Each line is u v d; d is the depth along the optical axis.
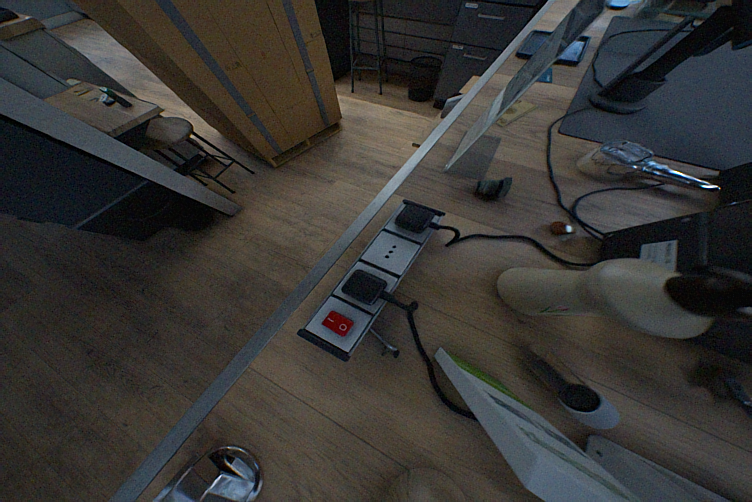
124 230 1.046
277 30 0.841
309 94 1.151
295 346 0.218
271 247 1.126
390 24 1.587
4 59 0.465
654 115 0.371
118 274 1.078
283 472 0.175
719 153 0.325
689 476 0.167
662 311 0.109
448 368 0.173
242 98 0.934
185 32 0.677
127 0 0.566
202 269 1.078
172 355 0.898
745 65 0.438
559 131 0.359
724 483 0.165
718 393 0.191
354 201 1.255
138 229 1.096
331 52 1.660
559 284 0.164
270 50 0.875
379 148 1.464
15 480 0.730
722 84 0.409
